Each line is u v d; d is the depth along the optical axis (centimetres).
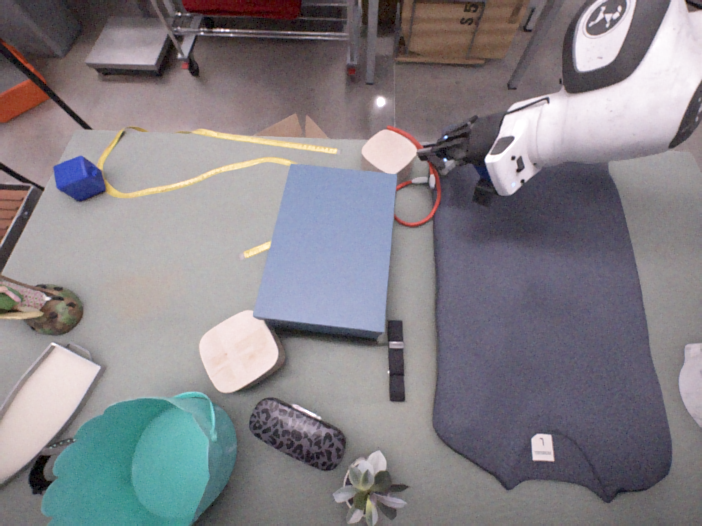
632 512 43.6
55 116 178.3
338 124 176.4
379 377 50.3
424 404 48.8
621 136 29.8
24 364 50.9
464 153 44.9
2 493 44.2
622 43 27.8
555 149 35.2
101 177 63.5
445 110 180.7
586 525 43.0
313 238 47.3
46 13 183.1
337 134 173.6
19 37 185.3
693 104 26.1
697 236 60.1
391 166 59.6
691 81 25.7
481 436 45.0
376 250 46.6
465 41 183.2
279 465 45.6
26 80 171.2
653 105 27.4
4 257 59.5
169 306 54.6
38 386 49.4
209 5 161.8
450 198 59.2
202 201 62.9
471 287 52.4
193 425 47.3
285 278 44.8
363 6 199.8
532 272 53.8
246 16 166.5
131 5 218.1
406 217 61.6
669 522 43.1
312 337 52.7
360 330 42.9
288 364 51.0
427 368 50.8
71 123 176.3
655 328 53.4
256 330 47.1
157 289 55.8
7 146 169.8
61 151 168.6
